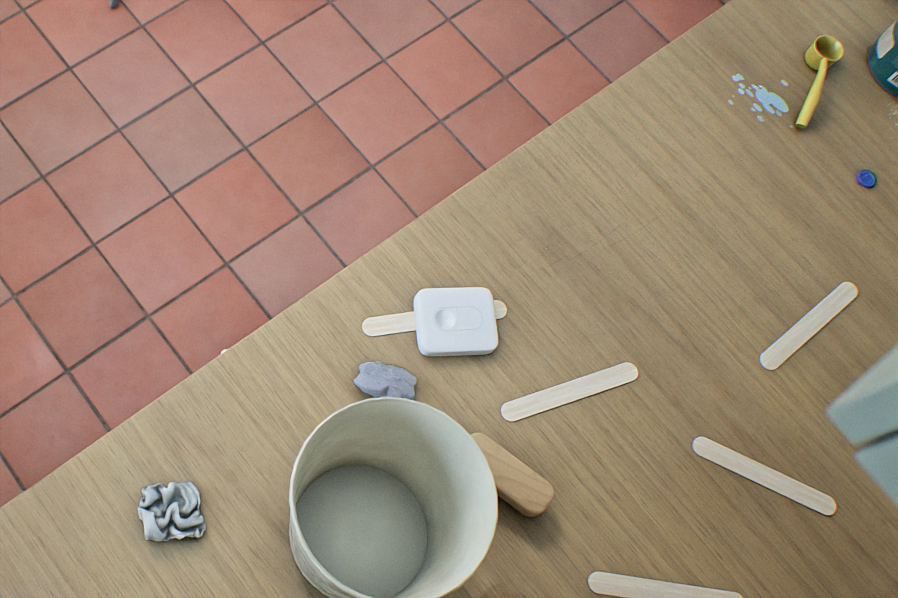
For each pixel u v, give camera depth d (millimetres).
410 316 939
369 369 906
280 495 879
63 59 2098
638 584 859
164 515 868
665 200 992
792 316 953
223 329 1897
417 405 735
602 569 865
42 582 847
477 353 923
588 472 894
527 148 1008
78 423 1826
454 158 2040
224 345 1886
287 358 923
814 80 1022
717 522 882
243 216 1980
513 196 988
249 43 2122
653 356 934
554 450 900
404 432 787
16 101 2059
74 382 1855
